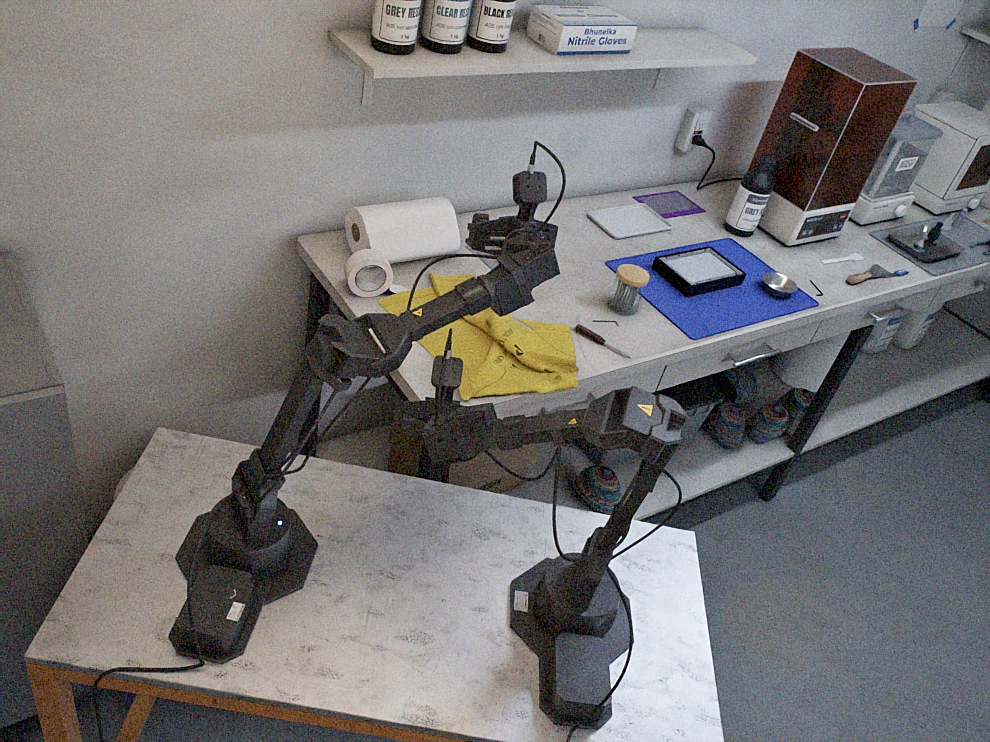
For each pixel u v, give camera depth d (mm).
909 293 2369
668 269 2089
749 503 2876
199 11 1534
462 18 1670
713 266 2149
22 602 1593
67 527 1539
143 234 1742
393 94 1858
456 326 1783
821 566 2714
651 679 1343
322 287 1982
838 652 2463
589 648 1301
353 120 1844
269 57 1657
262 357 2119
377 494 1529
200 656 1197
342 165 1899
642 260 2158
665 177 2540
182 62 1573
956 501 3099
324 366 1167
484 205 2210
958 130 2644
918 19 2740
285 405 1227
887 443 3290
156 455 1500
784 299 2145
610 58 1888
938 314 3673
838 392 3063
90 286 1750
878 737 2270
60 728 1292
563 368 1735
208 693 1199
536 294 1943
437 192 2097
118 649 1212
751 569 2646
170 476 1470
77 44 1460
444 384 1322
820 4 2438
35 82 1461
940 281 2436
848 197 2388
